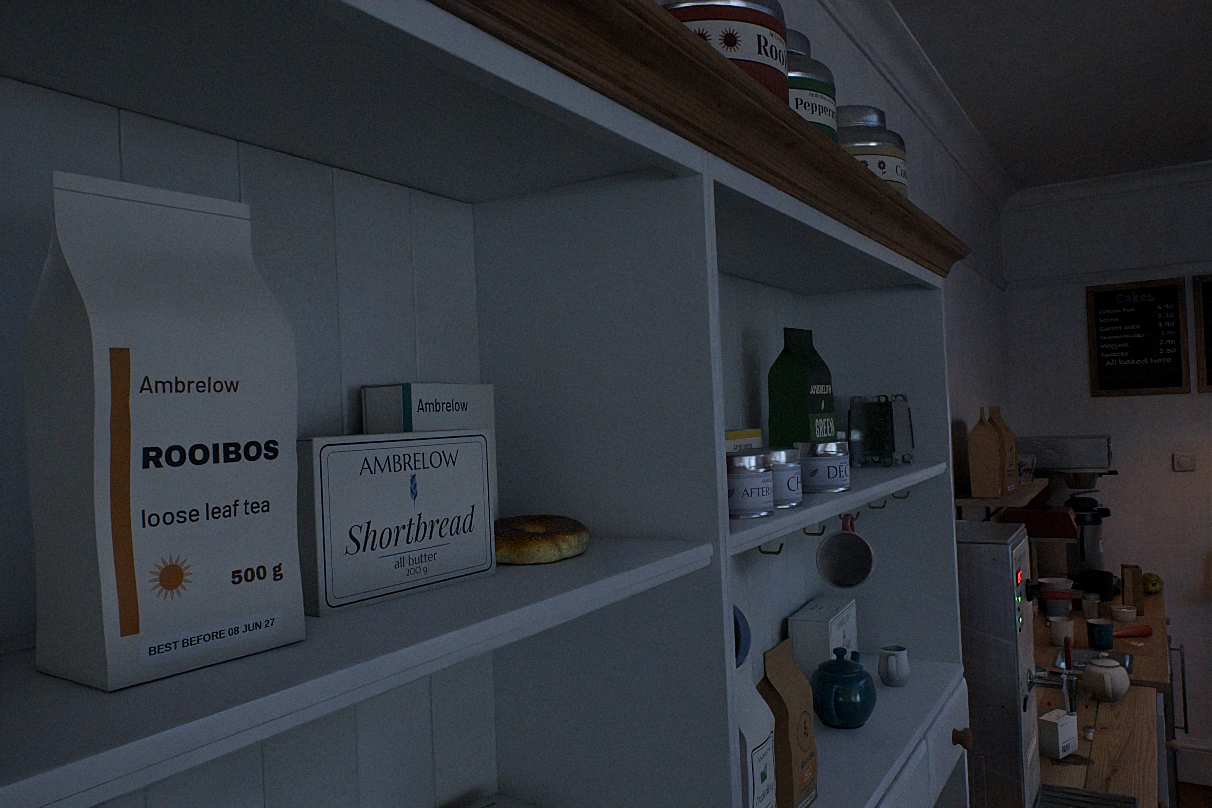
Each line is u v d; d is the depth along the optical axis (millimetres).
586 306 867
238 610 462
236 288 489
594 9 597
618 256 848
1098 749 2277
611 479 855
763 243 1236
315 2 445
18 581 547
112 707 389
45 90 574
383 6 469
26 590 551
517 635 560
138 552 424
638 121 703
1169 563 4174
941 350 1709
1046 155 3799
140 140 627
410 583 612
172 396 437
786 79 952
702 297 804
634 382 841
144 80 572
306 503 558
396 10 478
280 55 543
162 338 432
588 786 872
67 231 435
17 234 556
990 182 4060
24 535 551
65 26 492
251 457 470
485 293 930
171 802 625
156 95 598
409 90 609
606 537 858
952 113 3118
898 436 1637
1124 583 3632
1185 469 4124
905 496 1639
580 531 755
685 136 765
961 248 1671
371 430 758
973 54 2647
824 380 1496
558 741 890
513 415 913
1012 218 4499
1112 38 2574
